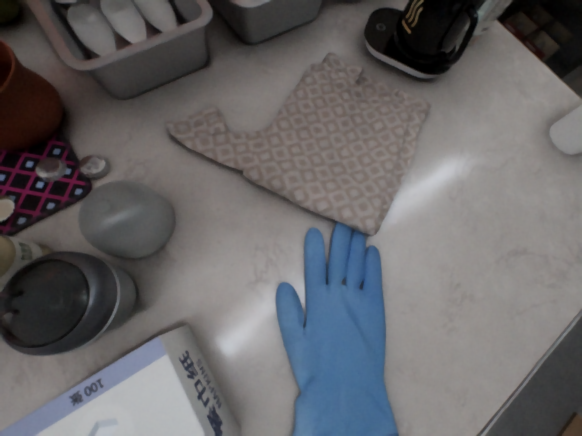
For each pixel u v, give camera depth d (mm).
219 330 249
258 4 291
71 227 262
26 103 243
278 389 240
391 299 275
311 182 283
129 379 171
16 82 228
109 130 297
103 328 188
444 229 306
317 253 270
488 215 318
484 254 302
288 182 276
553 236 319
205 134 305
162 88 321
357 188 284
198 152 292
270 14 325
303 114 319
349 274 269
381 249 290
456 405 252
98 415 164
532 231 318
